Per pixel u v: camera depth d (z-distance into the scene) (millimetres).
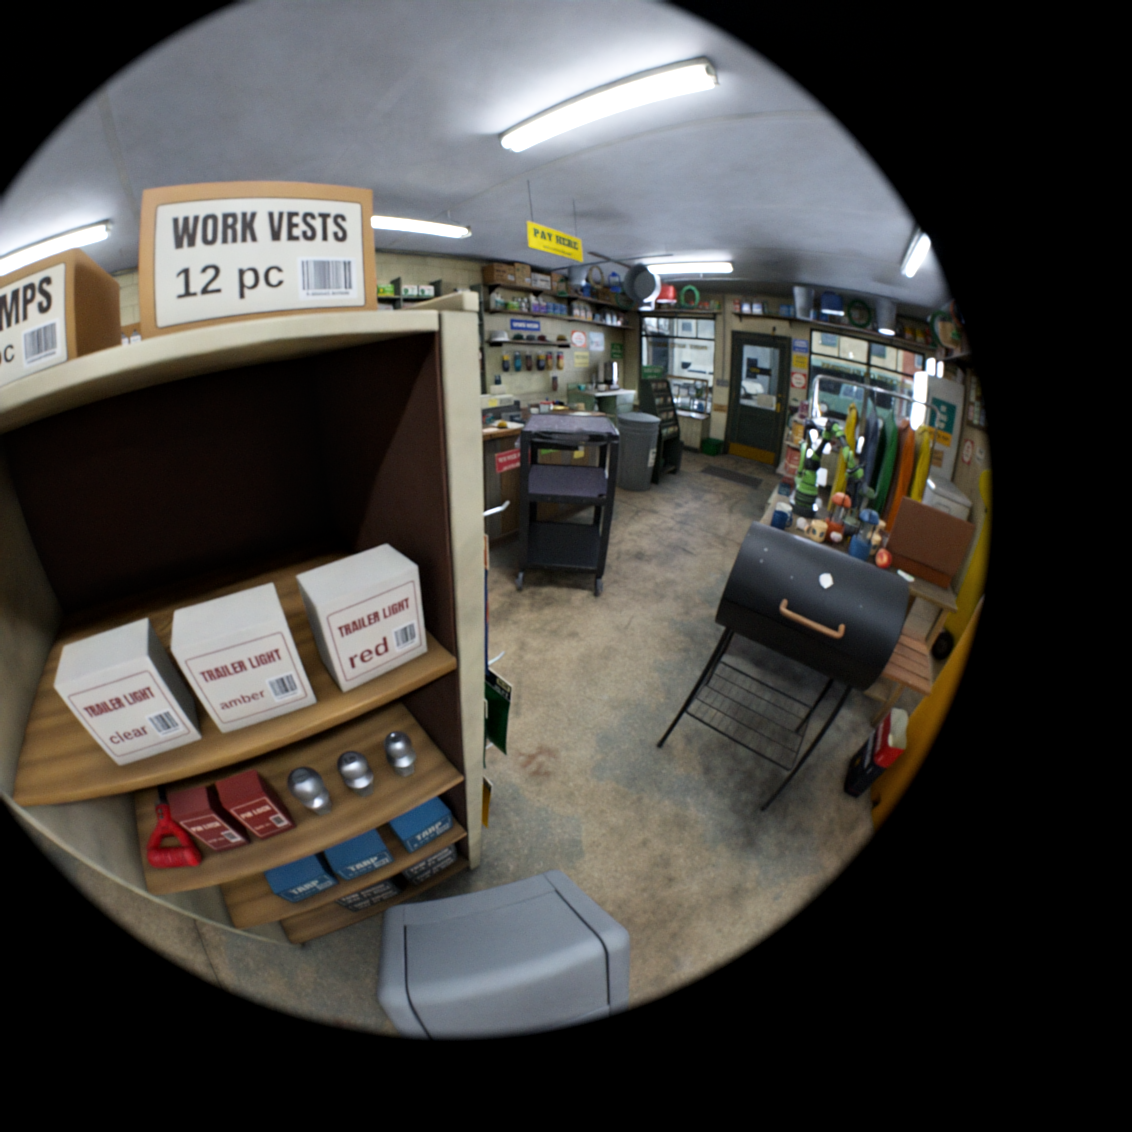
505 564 2788
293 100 921
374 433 481
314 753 597
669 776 1087
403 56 752
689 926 474
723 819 822
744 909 437
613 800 1053
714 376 5252
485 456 2730
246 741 312
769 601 866
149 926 380
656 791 1041
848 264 1758
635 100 853
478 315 4388
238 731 323
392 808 497
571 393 5869
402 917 368
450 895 771
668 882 668
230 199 235
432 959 248
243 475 649
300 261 301
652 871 730
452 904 402
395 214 2612
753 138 865
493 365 4903
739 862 625
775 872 508
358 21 515
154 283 223
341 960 504
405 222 2399
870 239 1135
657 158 1409
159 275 223
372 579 387
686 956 367
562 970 196
